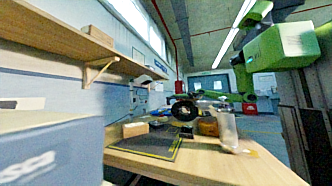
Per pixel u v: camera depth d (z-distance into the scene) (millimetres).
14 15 226
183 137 401
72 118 108
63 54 433
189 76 4508
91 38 333
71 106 468
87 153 101
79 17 536
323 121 367
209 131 422
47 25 260
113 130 518
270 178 203
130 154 299
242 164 245
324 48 357
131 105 600
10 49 326
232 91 3852
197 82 4496
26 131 69
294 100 450
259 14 435
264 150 302
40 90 380
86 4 578
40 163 71
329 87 351
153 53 1452
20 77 340
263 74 3587
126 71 750
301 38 359
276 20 1555
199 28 2417
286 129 496
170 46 2534
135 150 318
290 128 475
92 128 107
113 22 765
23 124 87
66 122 91
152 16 1668
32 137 69
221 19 2145
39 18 237
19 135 65
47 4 420
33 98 336
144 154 294
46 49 386
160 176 269
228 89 4038
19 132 67
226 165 243
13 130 74
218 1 1728
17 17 232
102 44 371
